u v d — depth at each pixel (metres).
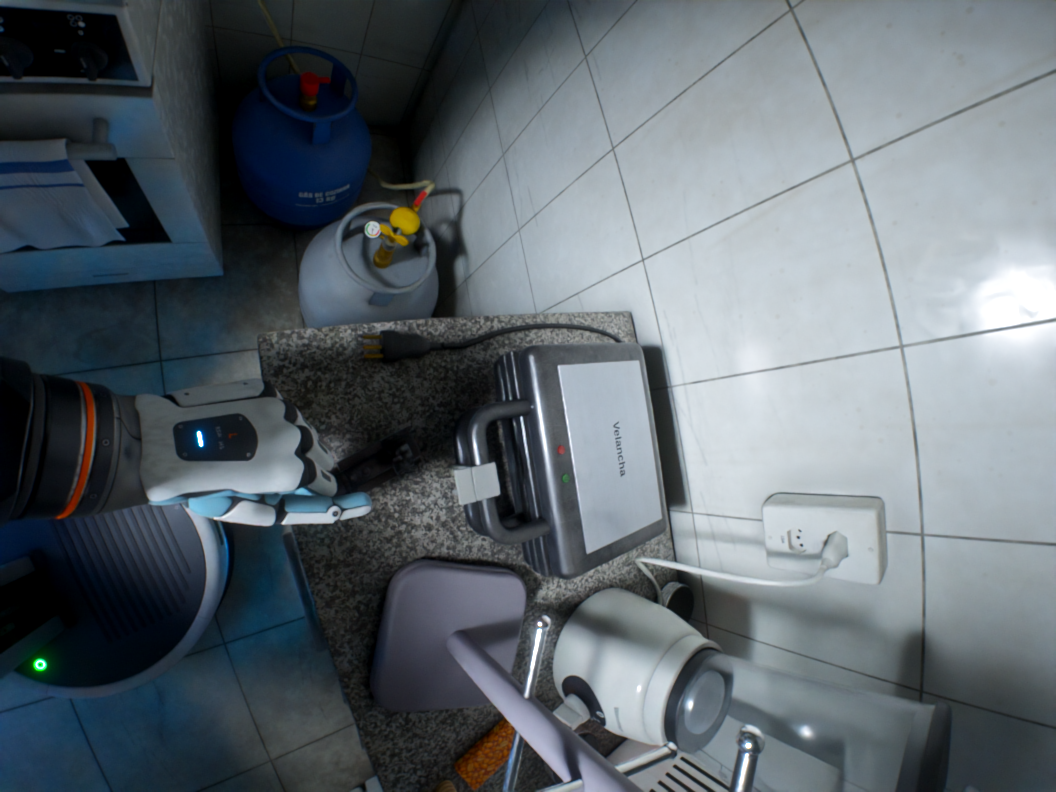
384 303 0.814
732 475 0.496
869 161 0.300
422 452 0.381
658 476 0.438
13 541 0.469
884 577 0.346
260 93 0.669
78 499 0.111
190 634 0.623
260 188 0.806
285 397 0.313
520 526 0.353
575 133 0.616
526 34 0.662
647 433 0.433
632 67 0.492
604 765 0.180
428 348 0.382
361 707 0.310
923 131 0.257
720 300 0.470
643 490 0.420
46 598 0.482
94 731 0.617
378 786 0.910
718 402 0.498
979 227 0.243
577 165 0.628
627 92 0.510
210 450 0.166
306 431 0.215
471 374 0.422
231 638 0.842
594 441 0.386
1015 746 0.238
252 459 0.182
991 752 0.254
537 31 0.635
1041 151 0.195
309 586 0.305
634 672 0.349
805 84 0.325
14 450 0.089
